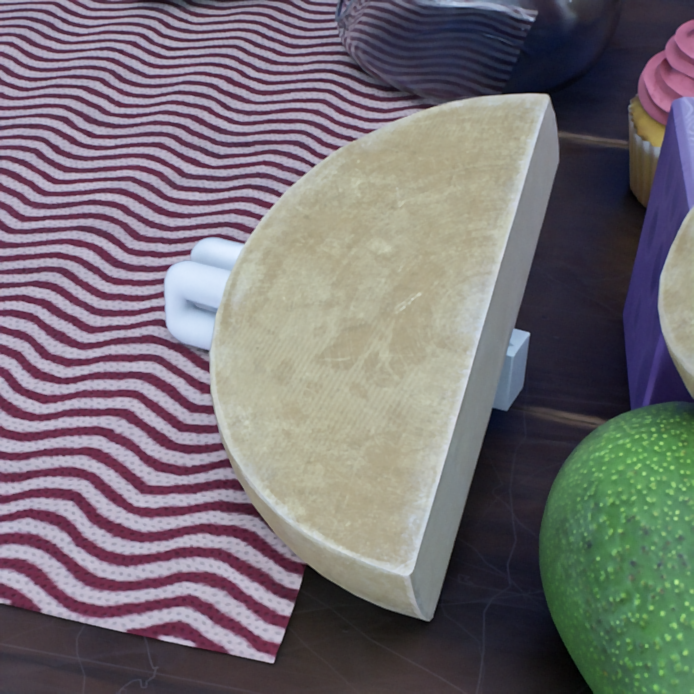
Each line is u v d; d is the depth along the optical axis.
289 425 0.355
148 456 0.400
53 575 0.363
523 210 0.370
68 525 0.378
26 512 0.382
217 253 0.433
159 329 0.448
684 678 0.294
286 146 0.543
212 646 0.344
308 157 0.536
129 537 0.374
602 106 0.570
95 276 0.472
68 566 0.366
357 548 0.335
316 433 0.351
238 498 0.386
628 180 0.524
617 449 0.316
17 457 0.399
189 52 0.608
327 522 0.340
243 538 0.374
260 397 0.361
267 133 0.551
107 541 0.373
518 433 0.409
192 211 0.505
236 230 0.495
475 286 0.356
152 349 0.439
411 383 0.349
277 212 0.386
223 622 0.350
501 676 0.338
